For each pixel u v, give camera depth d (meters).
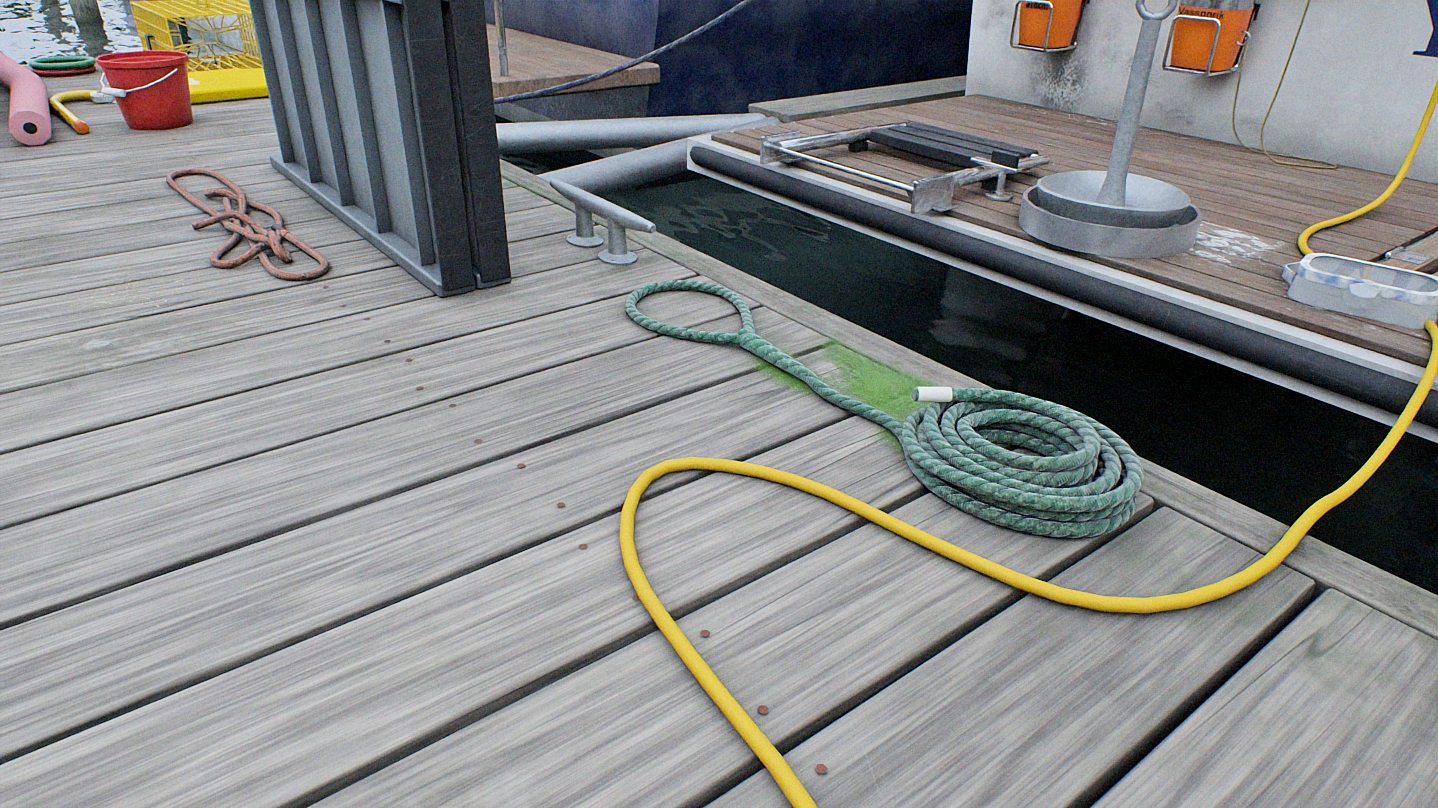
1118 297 1.197
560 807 0.475
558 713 0.530
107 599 0.607
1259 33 1.792
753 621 0.601
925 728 0.526
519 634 0.585
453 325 1.006
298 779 0.486
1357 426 1.764
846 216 1.555
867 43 3.296
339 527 0.681
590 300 1.080
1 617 0.589
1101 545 0.703
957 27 3.517
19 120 1.641
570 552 0.659
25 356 0.919
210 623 0.589
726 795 0.483
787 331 1.009
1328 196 1.540
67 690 0.537
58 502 0.702
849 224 1.577
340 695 0.537
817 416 0.844
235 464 0.752
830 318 1.045
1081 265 1.250
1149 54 1.224
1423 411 0.955
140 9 2.384
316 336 0.974
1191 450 1.673
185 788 0.479
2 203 1.364
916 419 0.798
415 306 1.050
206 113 1.949
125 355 0.926
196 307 1.036
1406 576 1.364
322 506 0.703
